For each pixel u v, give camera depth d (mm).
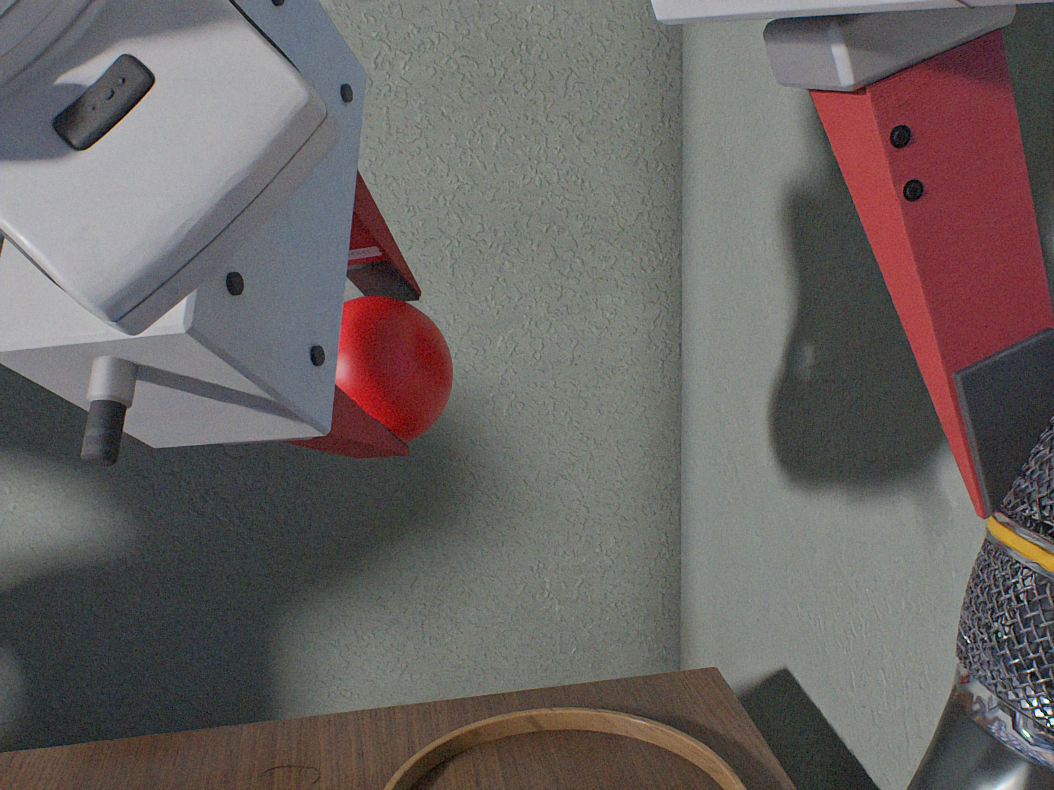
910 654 540
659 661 949
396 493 867
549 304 847
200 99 220
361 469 857
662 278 857
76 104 220
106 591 848
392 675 909
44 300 279
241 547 857
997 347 203
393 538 876
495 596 906
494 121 803
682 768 561
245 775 568
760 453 721
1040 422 208
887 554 556
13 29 214
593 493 896
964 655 196
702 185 793
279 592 872
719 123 748
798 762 698
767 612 732
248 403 308
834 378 601
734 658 807
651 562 922
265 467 843
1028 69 411
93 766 579
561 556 906
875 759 587
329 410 332
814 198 607
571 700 625
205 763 579
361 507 865
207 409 313
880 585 566
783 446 681
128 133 220
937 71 185
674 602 936
